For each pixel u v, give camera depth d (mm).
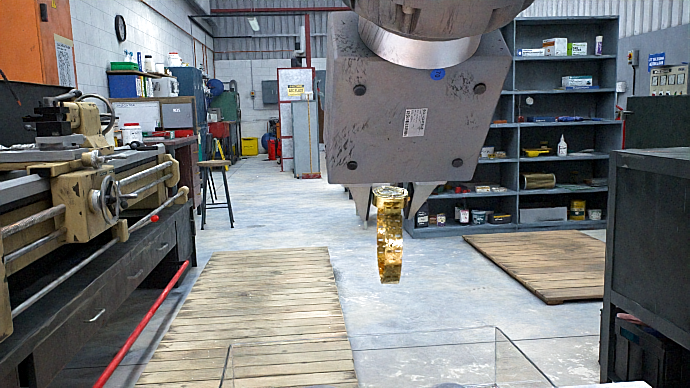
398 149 308
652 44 6404
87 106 2769
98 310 2114
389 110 286
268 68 14585
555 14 8798
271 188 8181
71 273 1952
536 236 4550
